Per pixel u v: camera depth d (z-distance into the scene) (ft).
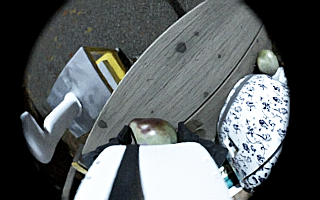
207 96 0.567
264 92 0.270
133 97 0.524
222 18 0.315
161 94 0.532
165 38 0.392
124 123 0.602
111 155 0.221
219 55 0.441
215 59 0.453
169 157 0.208
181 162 0.184
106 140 0.672
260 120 0.256
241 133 0.361
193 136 0.346
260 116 0.261
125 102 0.533
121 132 0.406
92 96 1.127
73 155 5.248
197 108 0.603
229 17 0.302
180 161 0.188
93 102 1.170
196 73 0.490
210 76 0.503
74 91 1.049
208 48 0.421
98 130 0.617
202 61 0.458
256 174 0.168
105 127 0.607
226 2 0.239
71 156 5.368
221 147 0.265
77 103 1.102
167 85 0.510
